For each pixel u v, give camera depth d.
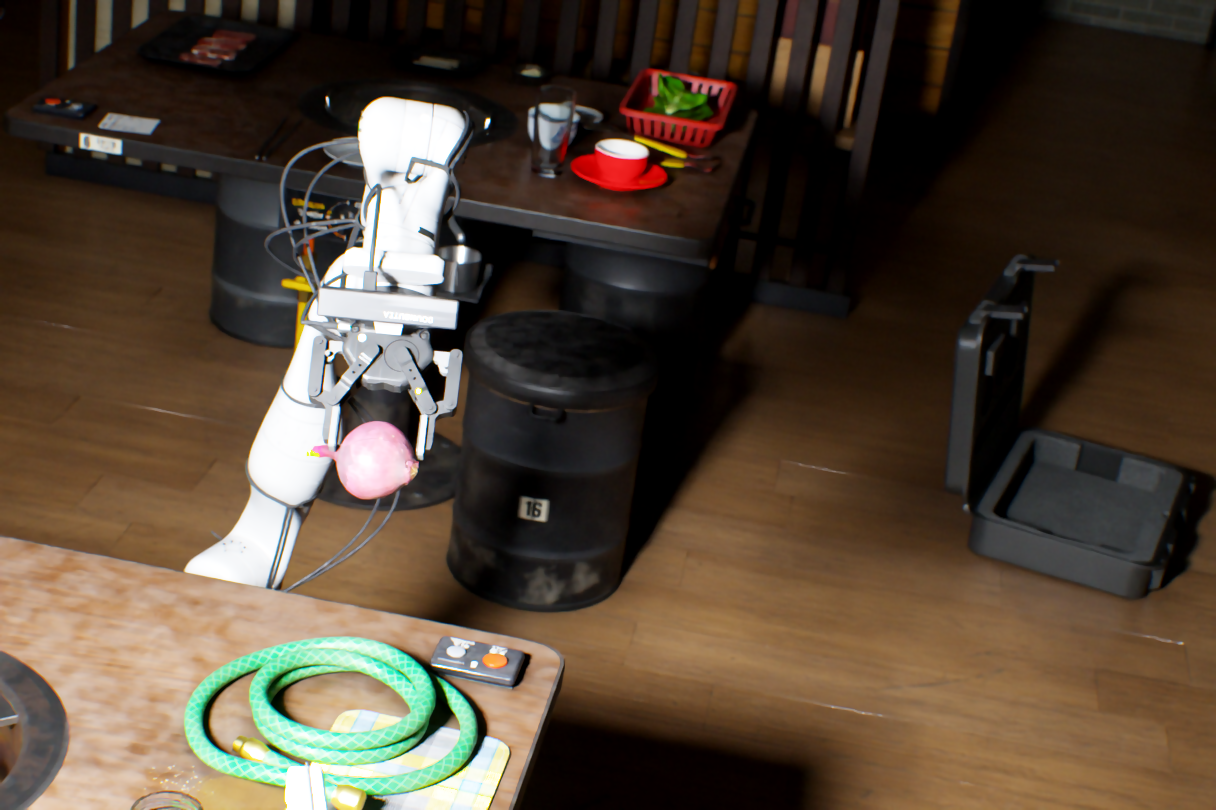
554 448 3.563
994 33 7.964
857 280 5.387
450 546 3.790
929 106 6.401
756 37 4.897
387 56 4.128
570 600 3.705
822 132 4.962
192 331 4.584
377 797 1.945
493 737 2.062
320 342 1.949
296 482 2.386
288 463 2.371
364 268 1.917
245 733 2.015
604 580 3.739
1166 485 4.295
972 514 4.067
